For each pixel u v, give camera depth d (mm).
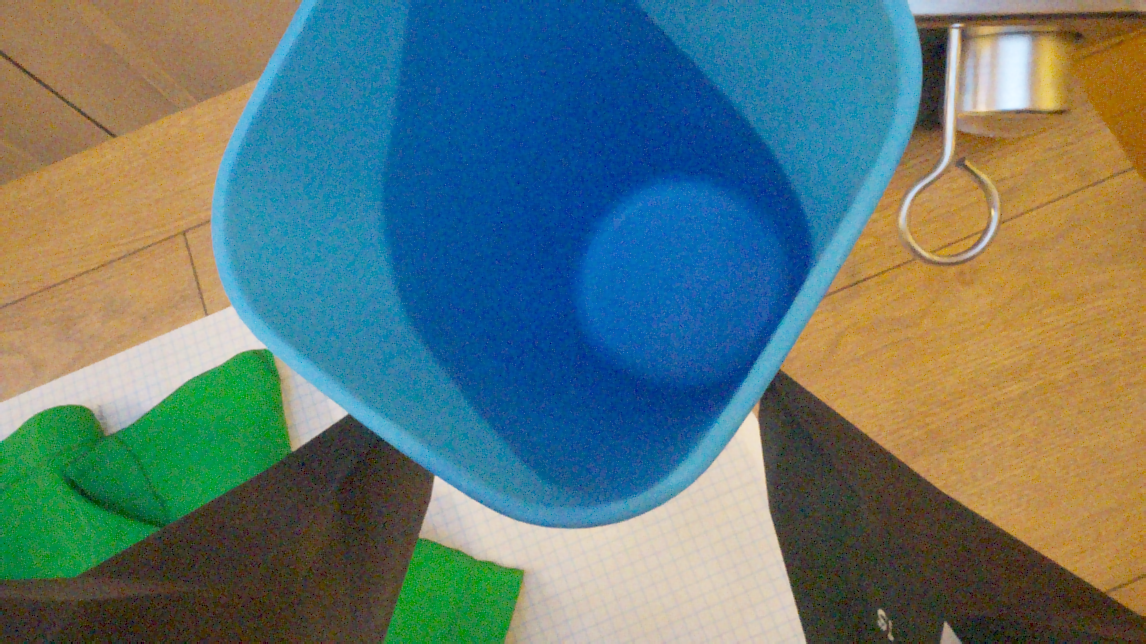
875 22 74
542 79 128
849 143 94
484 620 288
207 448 305
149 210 359
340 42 94
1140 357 304
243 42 527
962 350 311
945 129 280
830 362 314
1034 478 296
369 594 100
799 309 70
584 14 116
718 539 300
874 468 94
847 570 92
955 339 312
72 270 355
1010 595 72
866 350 314
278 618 78
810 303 70
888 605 82
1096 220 319
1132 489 292
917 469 301
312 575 84
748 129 132
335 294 102
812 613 103
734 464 307
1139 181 321
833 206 108
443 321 123
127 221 359
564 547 305
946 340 312
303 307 95
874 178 69
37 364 345
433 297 124
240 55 537
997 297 314
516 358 133
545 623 298
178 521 82
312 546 83
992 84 292
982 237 284
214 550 77
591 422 119
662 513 305
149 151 367
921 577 75
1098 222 318
